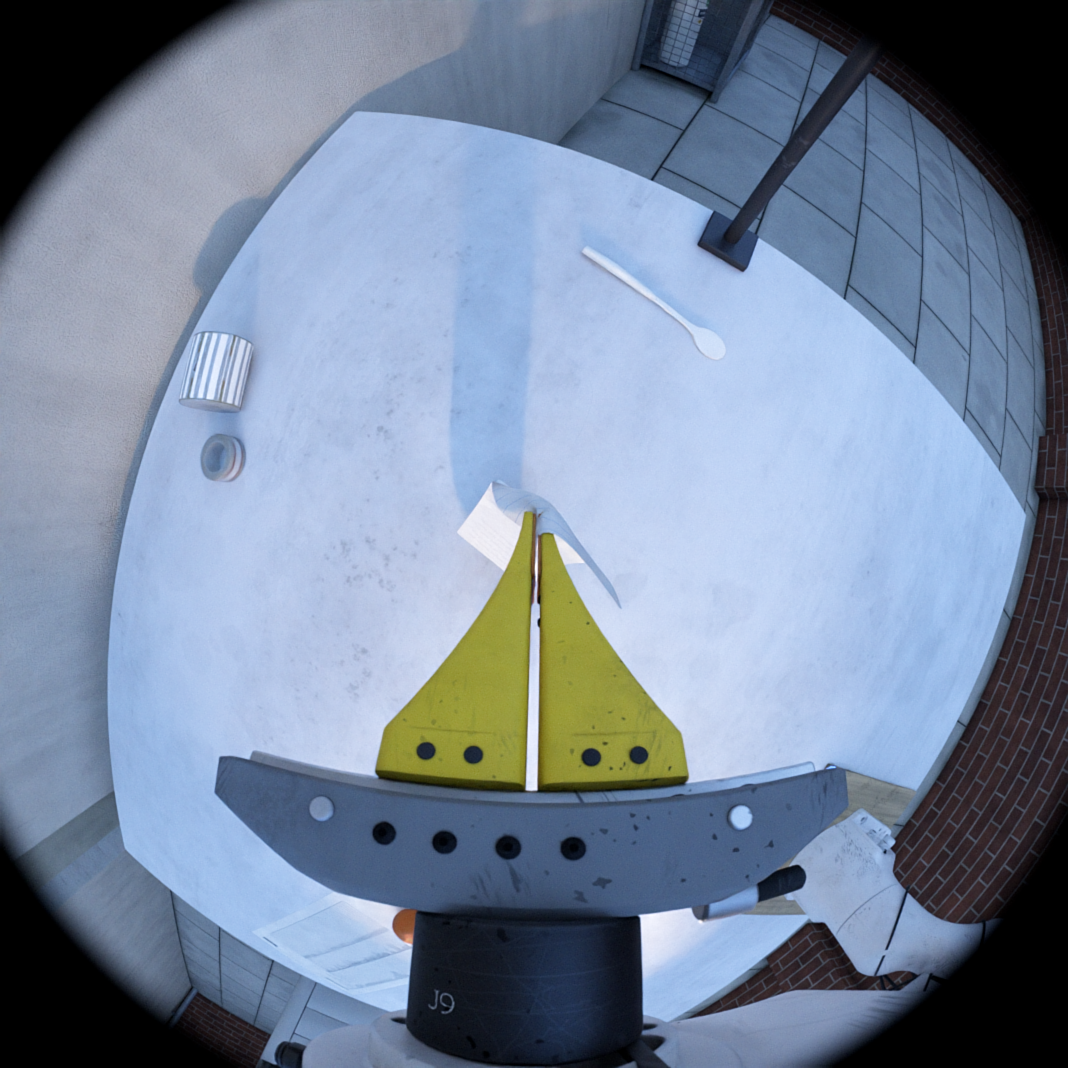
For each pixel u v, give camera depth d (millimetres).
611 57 793
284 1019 567
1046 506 980
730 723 386
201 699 397
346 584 383
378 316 366
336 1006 731
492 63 486
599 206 354
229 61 149
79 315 215
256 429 375
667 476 372
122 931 713
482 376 369
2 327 122
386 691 389
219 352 308
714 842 63
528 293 363
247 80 191
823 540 372
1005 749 819
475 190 355
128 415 355
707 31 772
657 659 382
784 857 58
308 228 359
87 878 594
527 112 739
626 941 50
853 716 384
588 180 352
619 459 372
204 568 386
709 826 66
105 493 362
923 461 363
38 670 277
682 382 366
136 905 900
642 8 606
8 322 127
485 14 341
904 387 358
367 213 358
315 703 392
